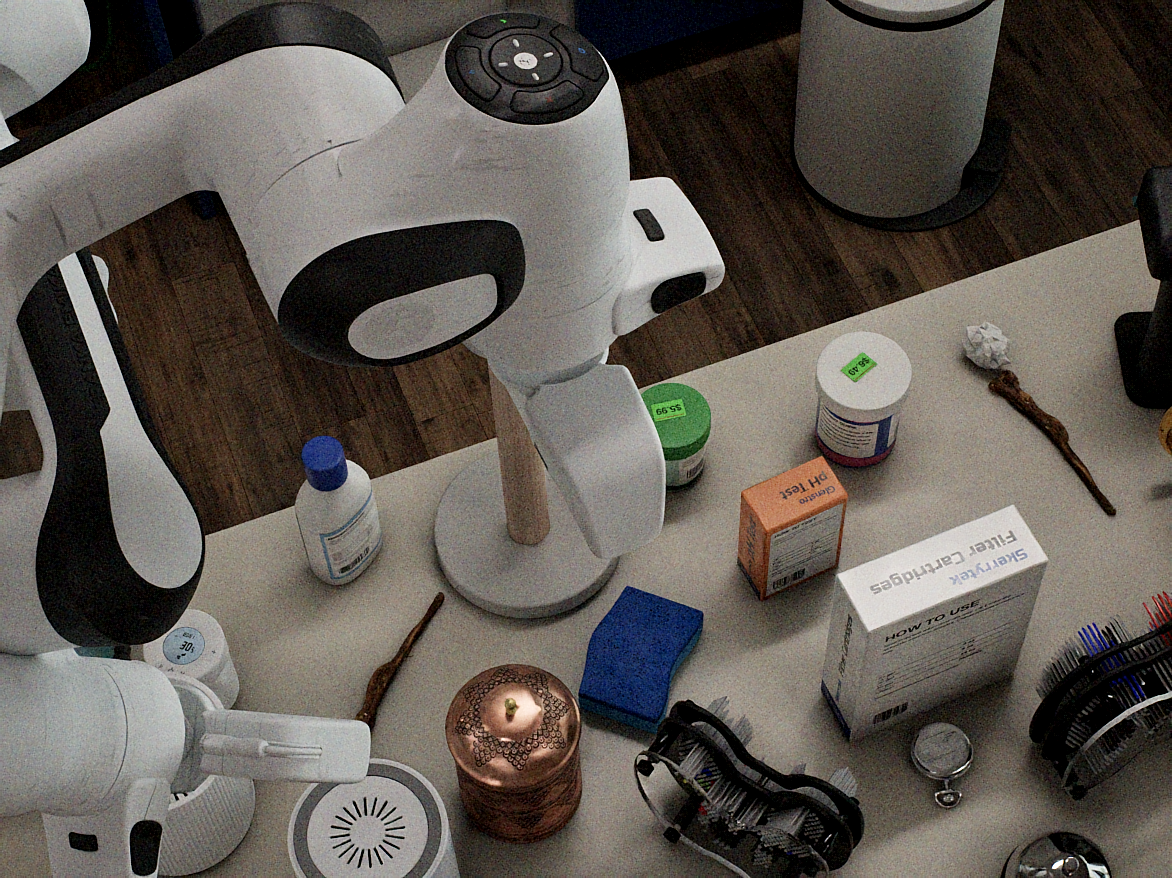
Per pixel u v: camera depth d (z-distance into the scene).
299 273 0.943
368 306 0.943
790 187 3.080
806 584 1.719
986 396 1.809
